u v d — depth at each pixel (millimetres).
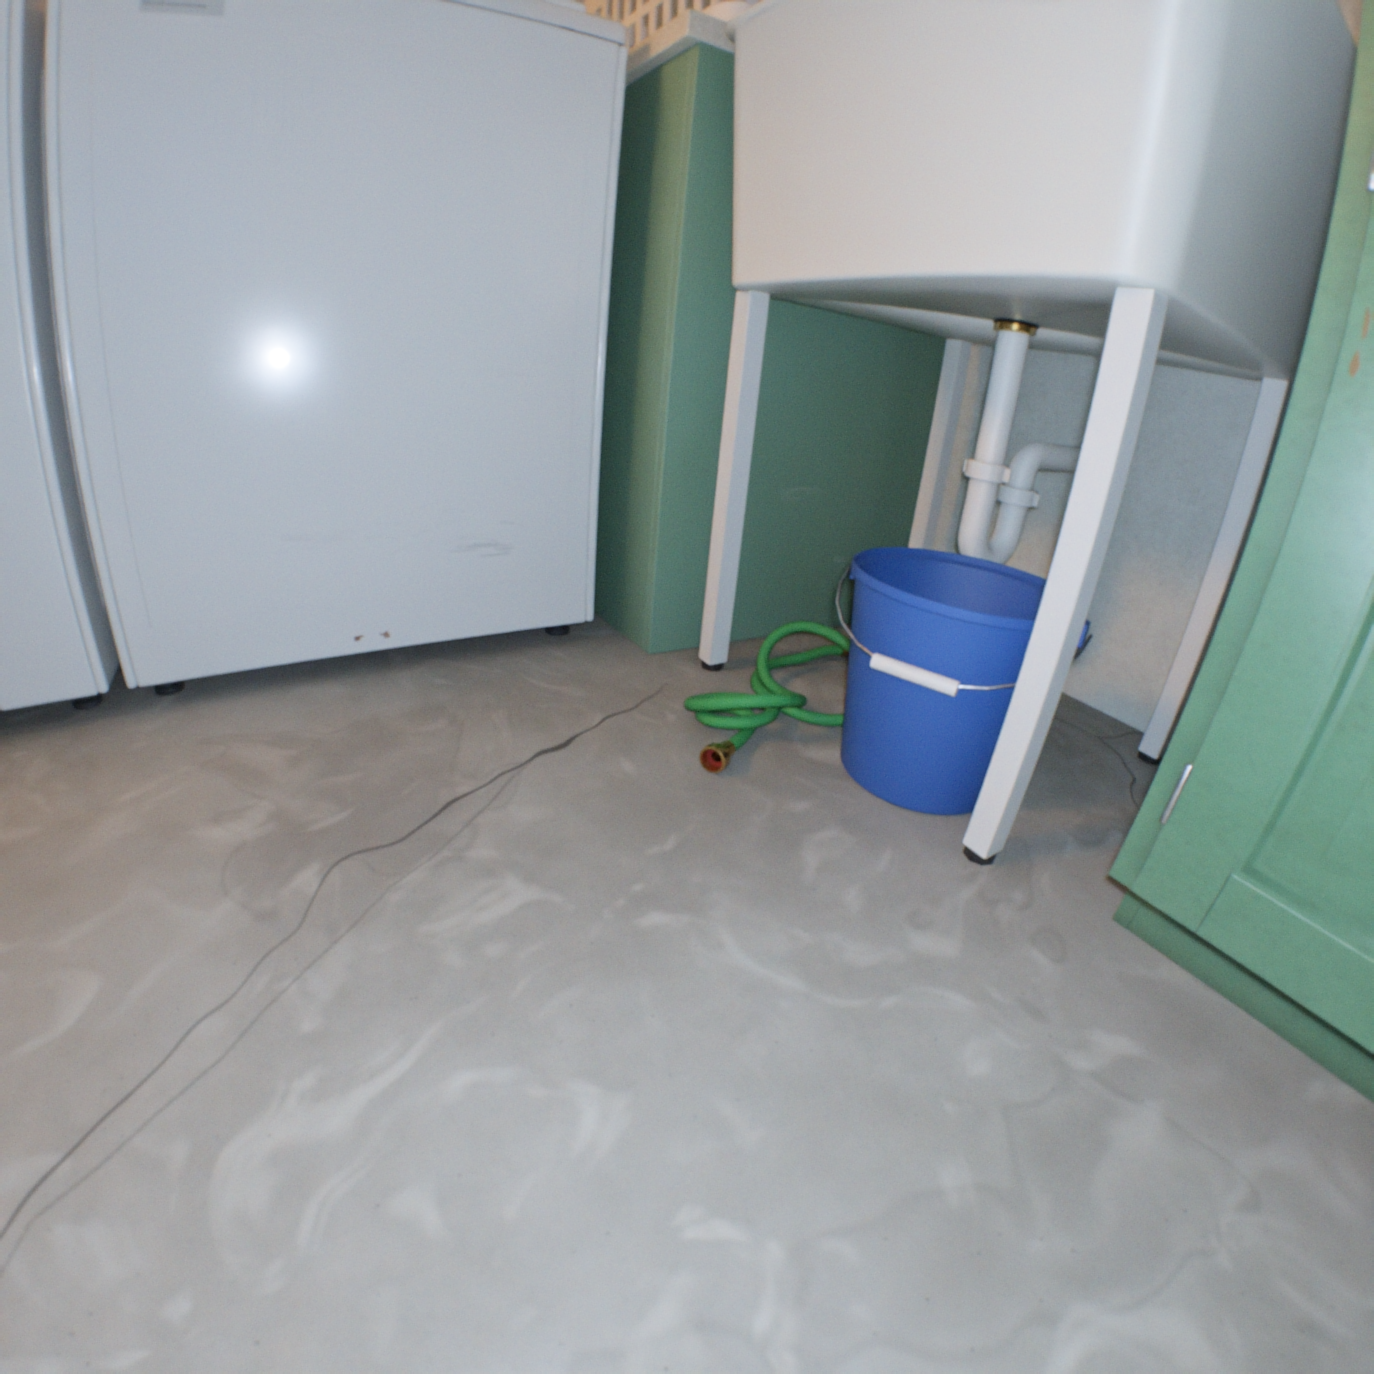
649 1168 365
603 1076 421
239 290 643
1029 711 581
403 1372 246
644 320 911
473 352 819
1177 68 330
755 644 1152
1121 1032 468
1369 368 279
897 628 657
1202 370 749
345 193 653
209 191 577
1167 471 873
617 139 779
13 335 531
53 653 683
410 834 625
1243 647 374
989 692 640
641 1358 267
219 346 657
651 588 1026
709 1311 292
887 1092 423
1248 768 380
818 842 675
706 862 634
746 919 569
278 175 607
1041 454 834
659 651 1079
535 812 679
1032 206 448
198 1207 295
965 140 474
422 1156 353
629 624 1110
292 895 531
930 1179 365
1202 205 385
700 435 949
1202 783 409
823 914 581
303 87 574
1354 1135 363
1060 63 385
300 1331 252
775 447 1027
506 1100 396
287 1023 420
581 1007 471
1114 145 379
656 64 760
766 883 614
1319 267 543
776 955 534
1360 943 326
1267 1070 425
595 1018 463
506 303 811
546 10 654
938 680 632
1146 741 881
